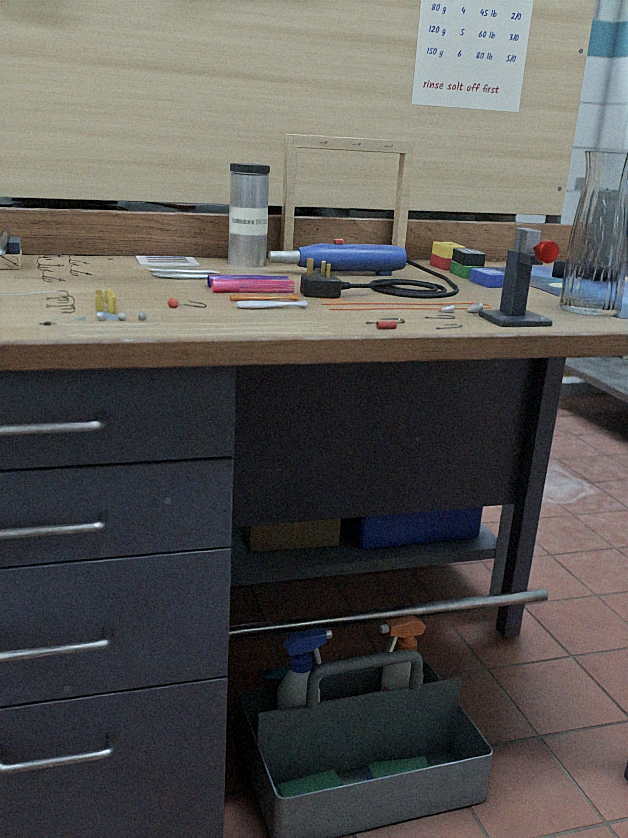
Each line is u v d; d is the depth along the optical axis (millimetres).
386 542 1788
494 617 1833
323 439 1513
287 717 1279
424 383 1535
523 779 1372
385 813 1249
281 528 1740
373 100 1392
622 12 3690
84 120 1274
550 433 1609
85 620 939
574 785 1366
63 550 902
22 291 1004
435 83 1412
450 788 1277
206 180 1358
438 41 1390
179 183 1347
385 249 1253
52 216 1253
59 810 1018
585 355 978
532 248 964
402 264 1266
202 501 931
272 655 1653
